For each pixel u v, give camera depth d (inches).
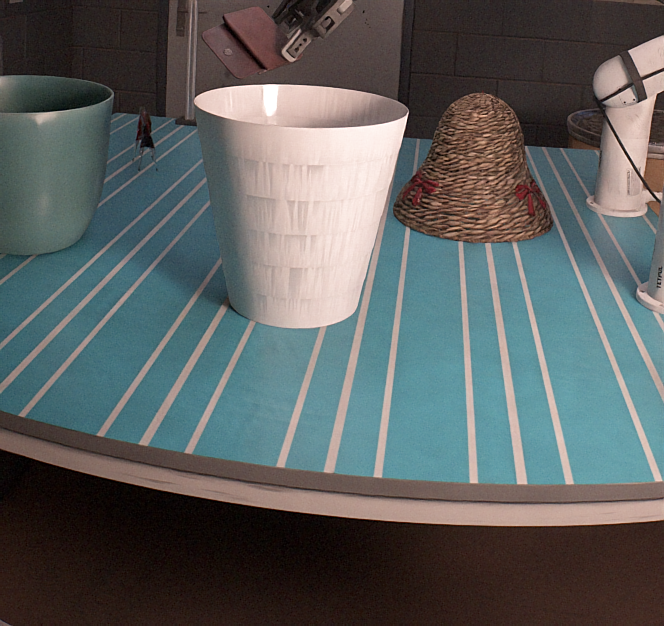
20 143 42.59
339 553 65.46
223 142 38.66
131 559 59.64
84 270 44.77
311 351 38.30
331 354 38.17
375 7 150.73
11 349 34.20
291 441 30.31
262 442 30.01
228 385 34.25
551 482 28.22
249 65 39.83
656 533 68.12
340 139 38.06
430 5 150.03
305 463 28.84
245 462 28.51
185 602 54.82
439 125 60.21
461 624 55.41
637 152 62.35
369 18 151.01
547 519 28.73
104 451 28.75
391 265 50.29
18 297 39.85
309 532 68.38
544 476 28.64
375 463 29.23
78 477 71.23
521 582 61.64
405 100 151.80
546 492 28.15
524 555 65.94
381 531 69.47
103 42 154.27
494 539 68.66
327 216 39.09
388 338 40.34
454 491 28.27
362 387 35.21
